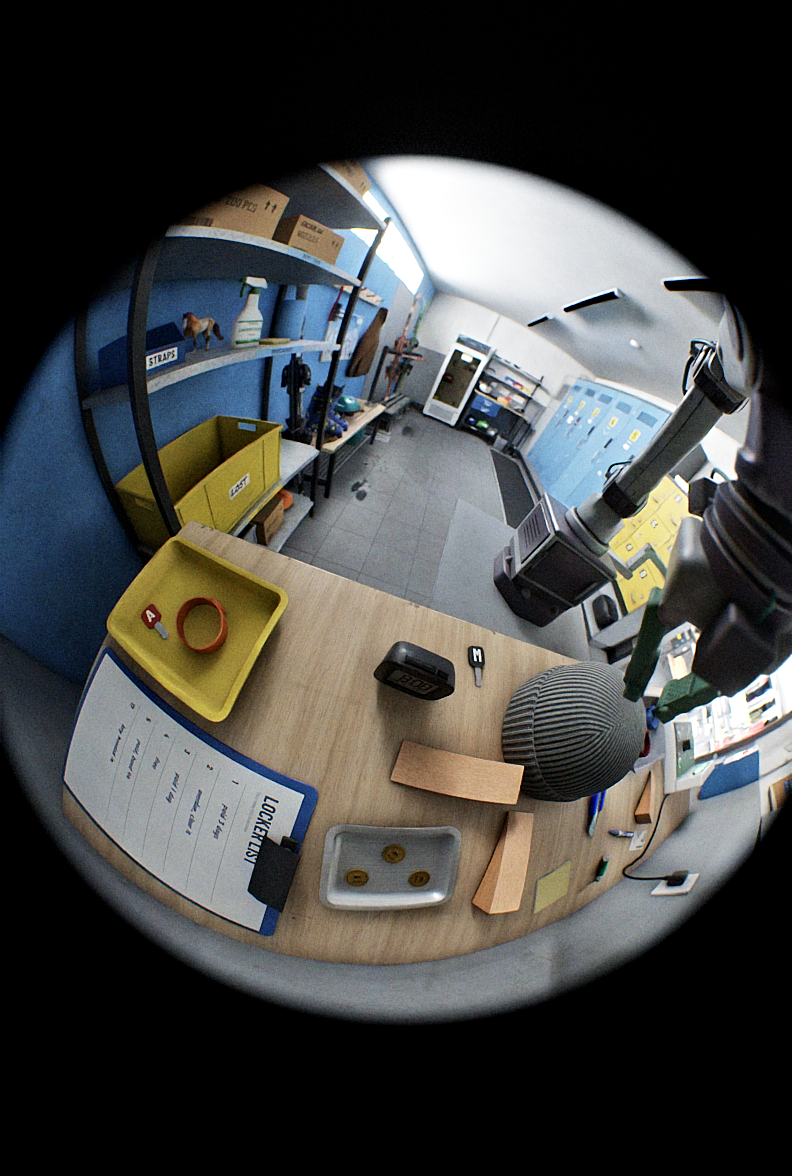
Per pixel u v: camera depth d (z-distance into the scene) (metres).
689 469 1.075
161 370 0.209
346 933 0.076
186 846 0.084
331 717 0.230
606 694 0.191
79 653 0.324
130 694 0.142
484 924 0.100
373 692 0.260
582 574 0.441
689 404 0.087
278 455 0.864
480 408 3.491
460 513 0.696
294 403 1.035
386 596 0.335
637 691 0.119
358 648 0.282
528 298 1.235
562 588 0.486
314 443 1.350
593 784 0.157
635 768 0.257
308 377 0.934
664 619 0.084
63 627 0.249
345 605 0.307
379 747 0.227
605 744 0.161
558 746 0.192
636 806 0.234
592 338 1.310
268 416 1.126
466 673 0.309
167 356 0.196
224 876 0.081
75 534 0.268
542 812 0.218
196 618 0.224
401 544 1.734
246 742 0.184
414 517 1.956
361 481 2.016
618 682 0.198
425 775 0.211
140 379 0.144
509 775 0.210
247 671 0.199
